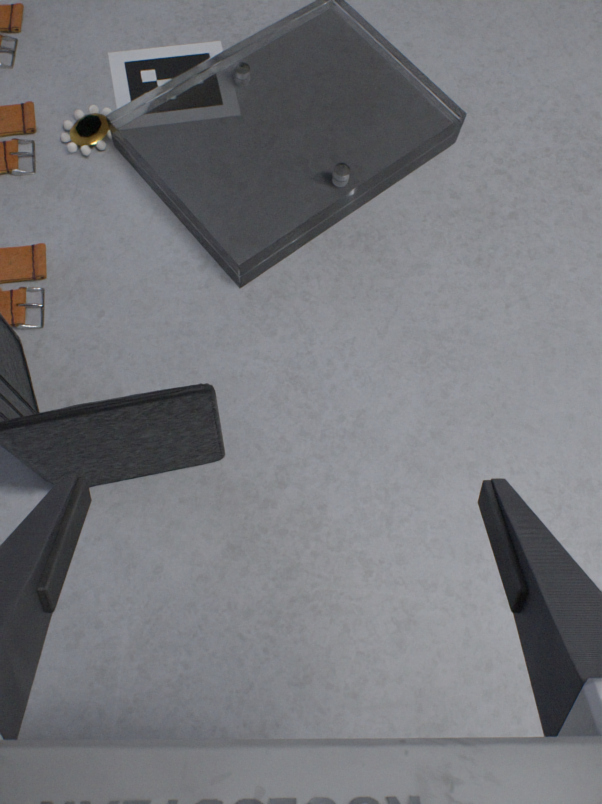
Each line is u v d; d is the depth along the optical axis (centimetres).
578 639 11.6
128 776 7.7
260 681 31.6
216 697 31.2
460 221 41.4
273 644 32.2
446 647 32.8
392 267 39.9
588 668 11.1
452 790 7.7
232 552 33.5
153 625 32.1
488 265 40.4
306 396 36.7
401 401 37.0
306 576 33.4
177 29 45.0
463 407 37.2
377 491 35.2
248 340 37.5
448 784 7.7
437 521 34.9
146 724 30.6
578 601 12.4
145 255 38.9
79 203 39.7
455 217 41.5
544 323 39.4
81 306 37.5
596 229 42.0
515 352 38.6
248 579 33.1
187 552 33.4
